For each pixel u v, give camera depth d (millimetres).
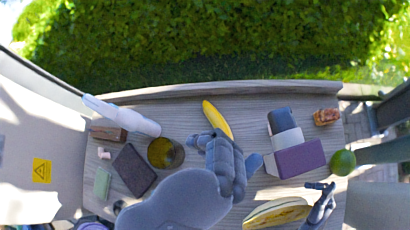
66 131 530
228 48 1318
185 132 418
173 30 1037
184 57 1362
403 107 547
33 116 356
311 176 309
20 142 285
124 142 455
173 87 418
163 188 80
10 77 387
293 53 1196
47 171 398
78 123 606
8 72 364
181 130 422
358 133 956
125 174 399
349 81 1005
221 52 1347
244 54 1333
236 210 327
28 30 3623
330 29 810
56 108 478
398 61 862
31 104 345
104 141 477
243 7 895
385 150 545
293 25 873
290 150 203
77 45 1135
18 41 3271
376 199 275
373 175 792
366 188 374
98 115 524
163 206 76
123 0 728
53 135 456
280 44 1153
